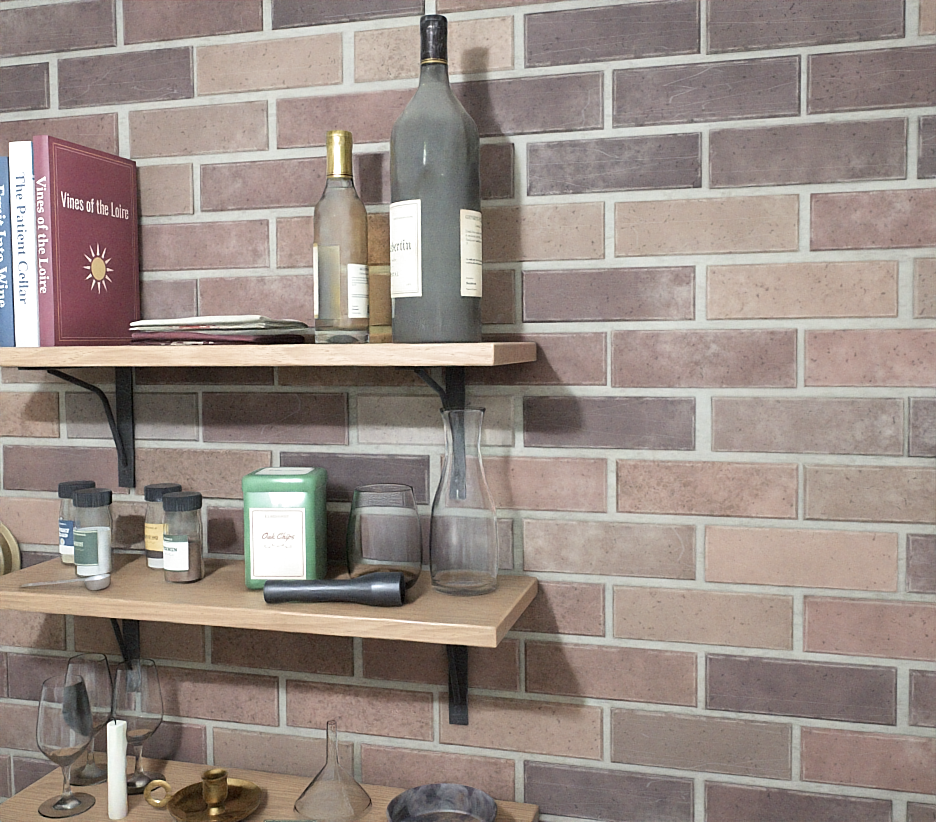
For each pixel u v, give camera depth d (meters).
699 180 1.100
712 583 1.124
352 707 1.251
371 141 1.202
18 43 1.328
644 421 1.132
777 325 1.090
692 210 1.104
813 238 1.071
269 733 1.286
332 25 1.211
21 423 1.361
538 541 1.172
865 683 1.083
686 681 1.136
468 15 1.164
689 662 1.134
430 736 1.223
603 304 1.137
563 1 1.133
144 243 1.294
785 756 1.110
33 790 1.237
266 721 1.283
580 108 1.131
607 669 1.159
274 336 1.113
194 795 1.202
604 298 1.136
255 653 1.283
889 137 1.044
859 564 1.077
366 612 1.023
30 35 1.322
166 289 1.289
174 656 1.316
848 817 1.094
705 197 1.103
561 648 1.172
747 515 1.106
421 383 1.201
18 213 1.128
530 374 1.165
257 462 1.267
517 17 1.149
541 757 1.190
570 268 1.148
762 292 1.089
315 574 1.116
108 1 1.288
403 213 1.032
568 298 1.147
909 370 1.053
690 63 1.097
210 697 1.305
